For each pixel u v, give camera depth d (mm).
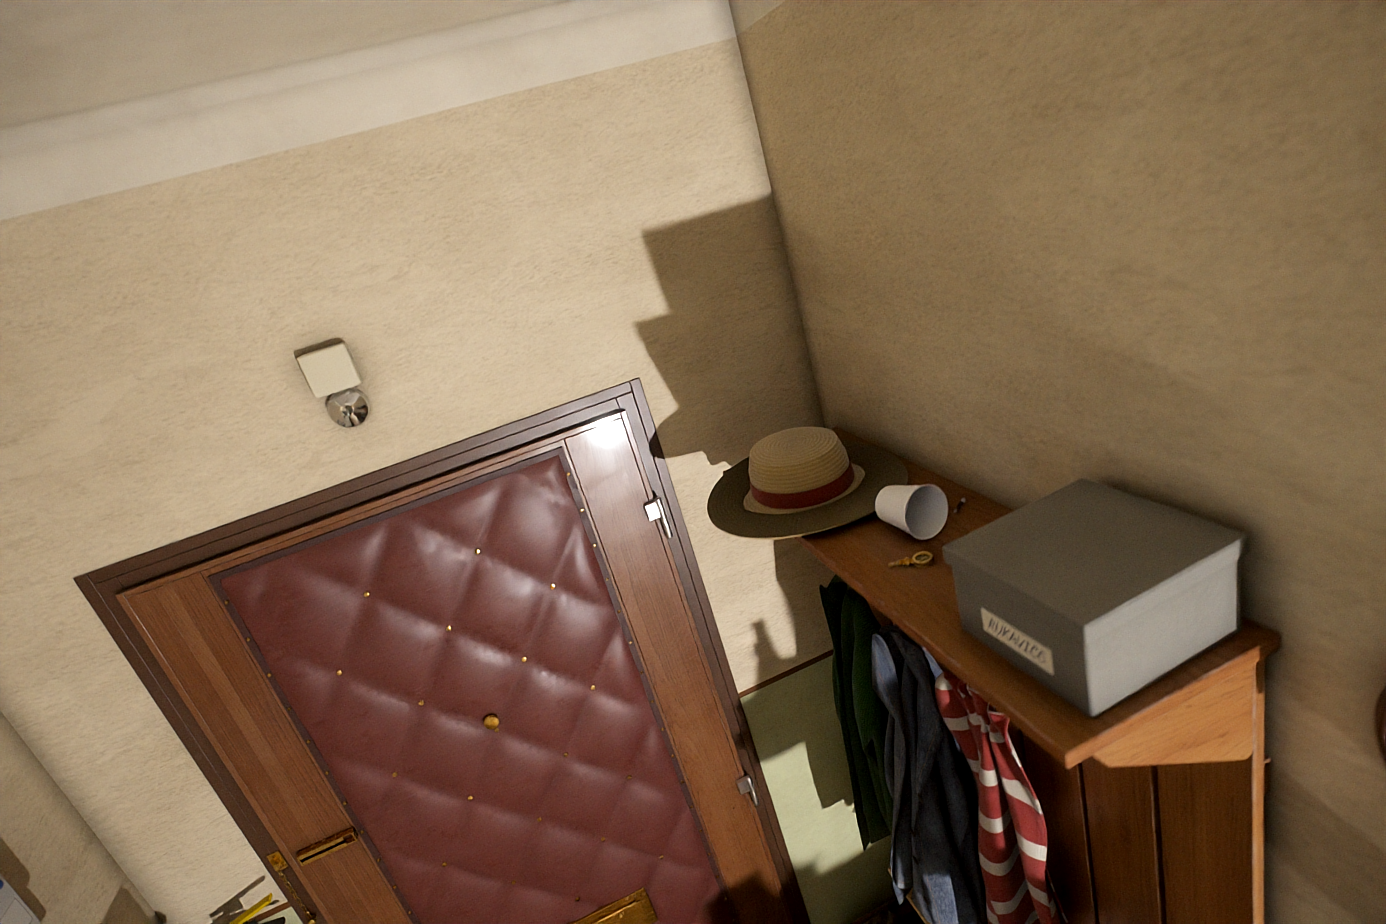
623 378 1442
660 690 1628
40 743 1270
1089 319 806
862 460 1344
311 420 1280
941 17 851
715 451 1546
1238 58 572
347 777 1434
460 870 1574
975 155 881
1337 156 534
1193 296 679
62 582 1218
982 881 1522
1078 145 738
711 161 1391
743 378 1524
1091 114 712
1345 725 689
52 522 1192
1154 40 629
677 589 1578
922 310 1105
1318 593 667
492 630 1451
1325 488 627
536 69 1255
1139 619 672
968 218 934
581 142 1308
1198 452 734
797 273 1469
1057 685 717
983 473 1106
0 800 1172
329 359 1235
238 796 1401
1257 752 764
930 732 1319
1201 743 728
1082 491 844
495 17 1190
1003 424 1018
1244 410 672
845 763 1890
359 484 1329
